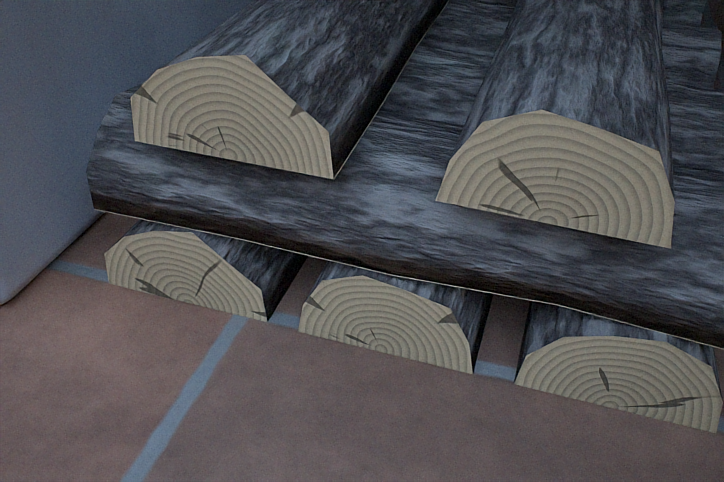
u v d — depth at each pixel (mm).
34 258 402
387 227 331
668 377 324
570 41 322
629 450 326
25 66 366
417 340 360
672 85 415
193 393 348
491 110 282
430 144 347
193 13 517
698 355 315
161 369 360
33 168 387
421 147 342
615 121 270
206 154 330
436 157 338
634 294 311
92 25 410
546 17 356
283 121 306
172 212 366
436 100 423
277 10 343
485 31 507
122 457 318
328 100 315
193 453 320
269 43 308
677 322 311
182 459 317
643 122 275
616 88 293
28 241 395
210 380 355
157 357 367
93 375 356
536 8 376
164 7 479
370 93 355
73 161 419
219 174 353
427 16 460
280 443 325
